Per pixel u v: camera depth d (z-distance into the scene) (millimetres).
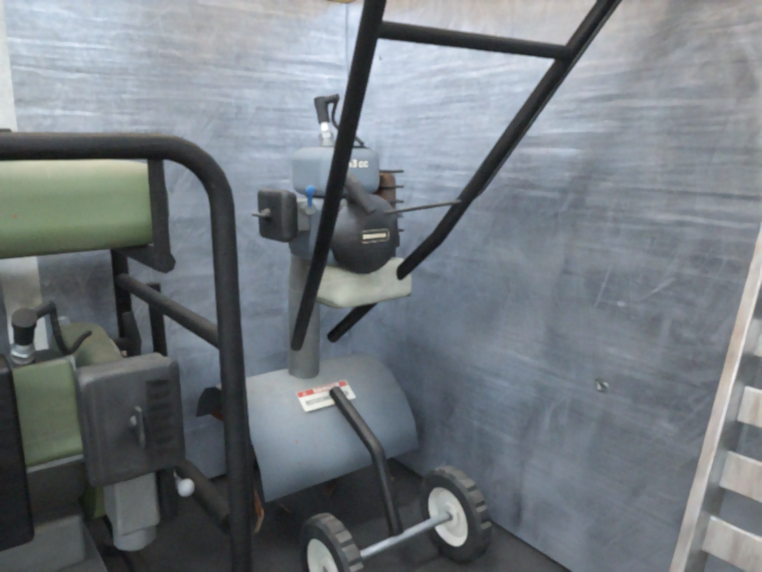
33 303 1025
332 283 934
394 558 1029
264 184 1229
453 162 1080
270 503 1190
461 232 1087
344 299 937
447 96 1070
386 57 1188
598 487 925
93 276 1073
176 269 1155
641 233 817
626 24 795
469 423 1136
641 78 789
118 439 603
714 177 733
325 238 795
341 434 1051
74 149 540
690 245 767
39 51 970
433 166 1122
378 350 1340
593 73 842
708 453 506
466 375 1126
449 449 1192
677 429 812
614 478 900
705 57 723
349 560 830
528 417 1019
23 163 582
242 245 1224
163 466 634
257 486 1249
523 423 1029
